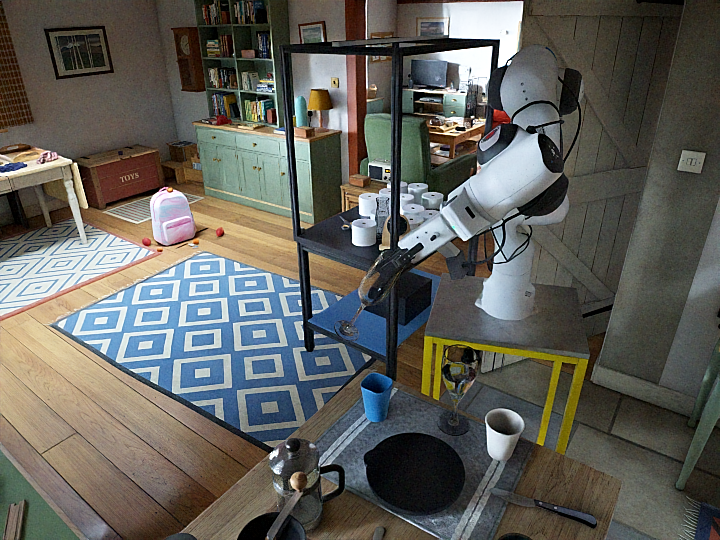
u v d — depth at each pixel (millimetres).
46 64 4762
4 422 2416
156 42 5620
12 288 3649
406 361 2823
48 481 2100
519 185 759
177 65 5661
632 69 2239
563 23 1965
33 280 3758
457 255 878
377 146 4218
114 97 5400
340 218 2779
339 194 4880
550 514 931
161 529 1900
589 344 2931
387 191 2879
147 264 3987
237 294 3521
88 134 5278
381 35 8964
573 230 2524
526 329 1419
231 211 5040
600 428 2332
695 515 1901
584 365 1327
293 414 2452
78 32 4909
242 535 746
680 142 1991
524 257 1385
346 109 4503
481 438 1101
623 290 2359
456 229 782
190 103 5779
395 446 1054
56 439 2317
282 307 3355
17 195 4596
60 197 4453
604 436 2287
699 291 2159
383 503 940
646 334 2371
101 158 5177
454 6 8539
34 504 1359
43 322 3236
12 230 4703
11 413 2473
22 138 4767
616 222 2638
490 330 1418
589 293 2798
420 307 2817
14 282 3735
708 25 1790
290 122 2322
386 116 4061
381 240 2501
